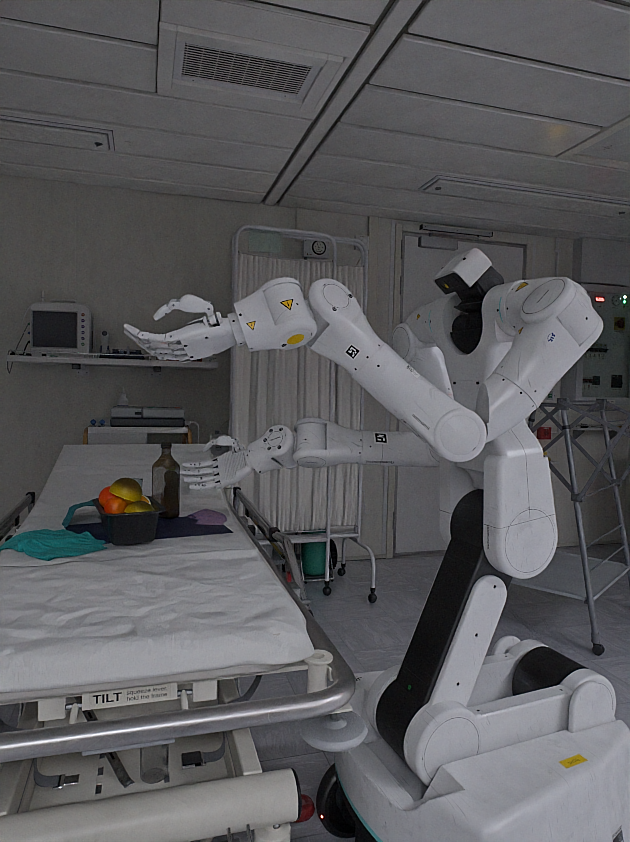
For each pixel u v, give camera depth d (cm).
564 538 410.5
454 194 306.4
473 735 111.8
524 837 95.9
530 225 368.6
